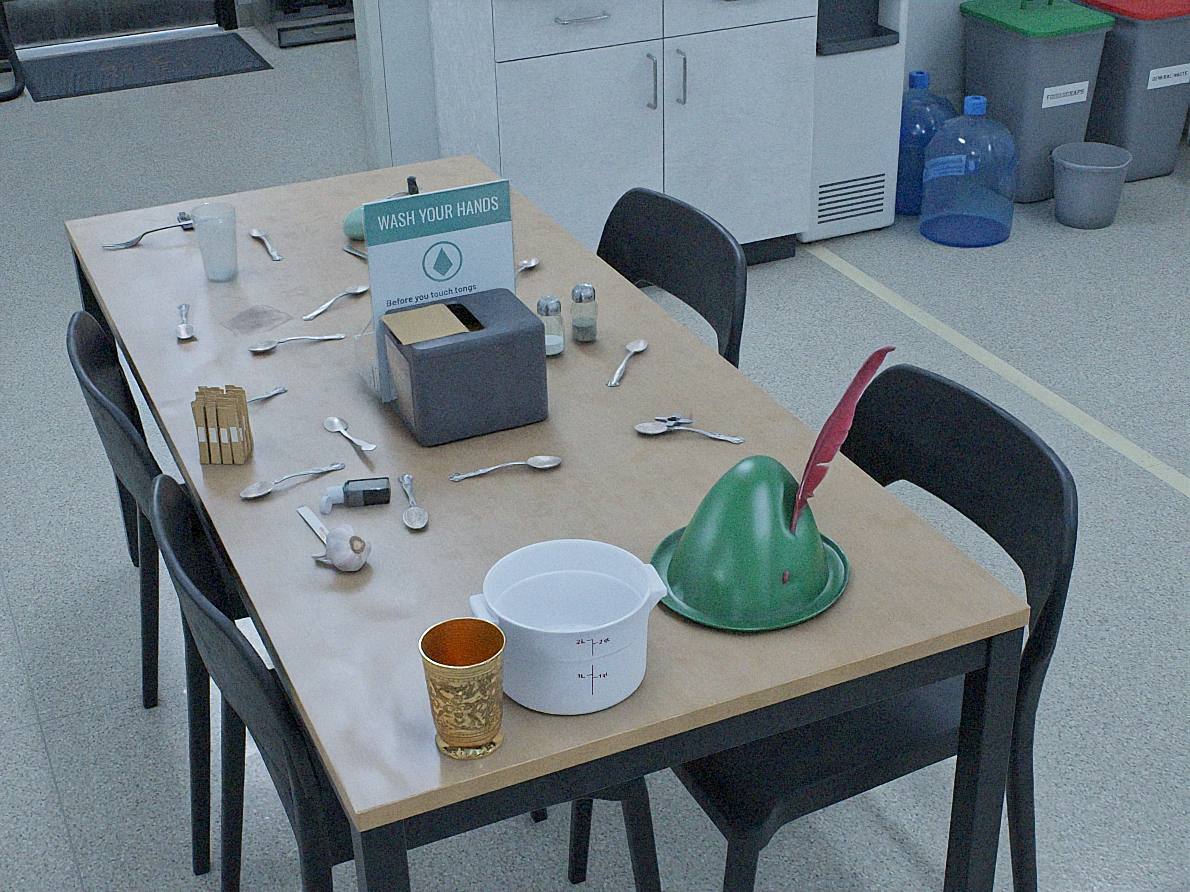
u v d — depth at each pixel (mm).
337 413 2360
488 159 4255
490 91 4131
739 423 2303
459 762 1680
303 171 5502
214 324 2641
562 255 2857
